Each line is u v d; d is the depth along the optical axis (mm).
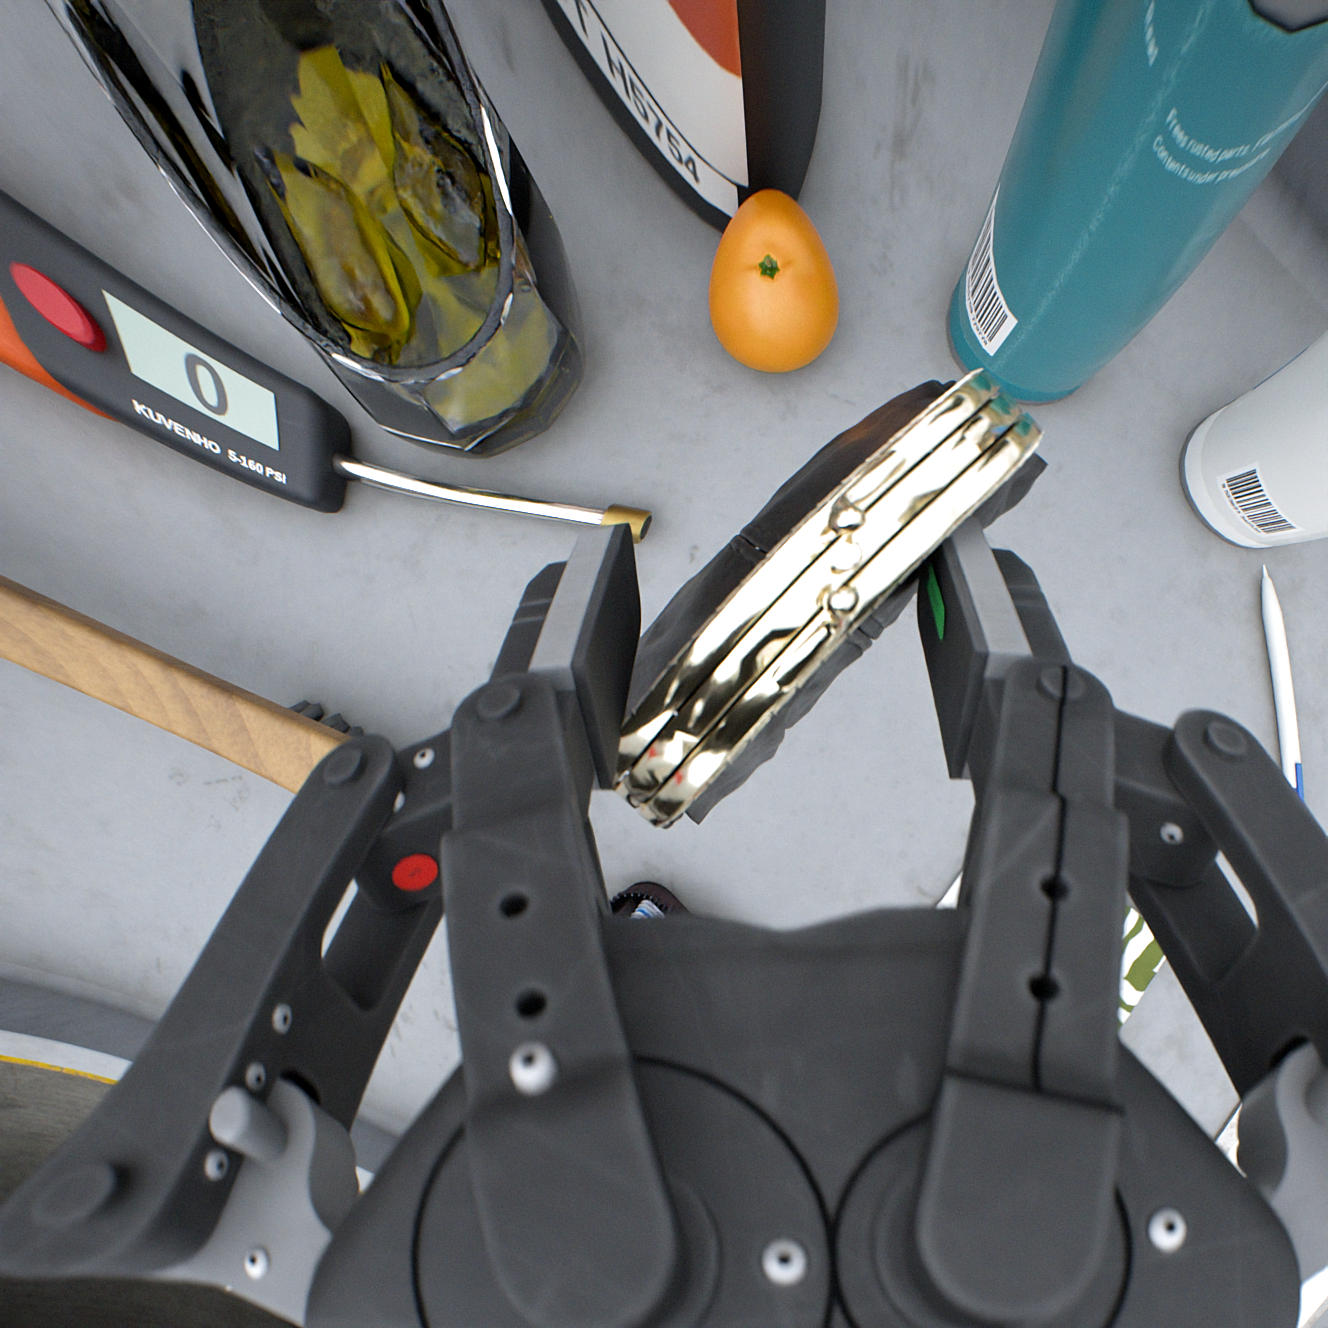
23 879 296
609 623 95
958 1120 52
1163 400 272
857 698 318
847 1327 54
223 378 223
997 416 90
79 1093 1147
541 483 266
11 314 219
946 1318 52
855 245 241
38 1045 288
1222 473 256
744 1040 63
